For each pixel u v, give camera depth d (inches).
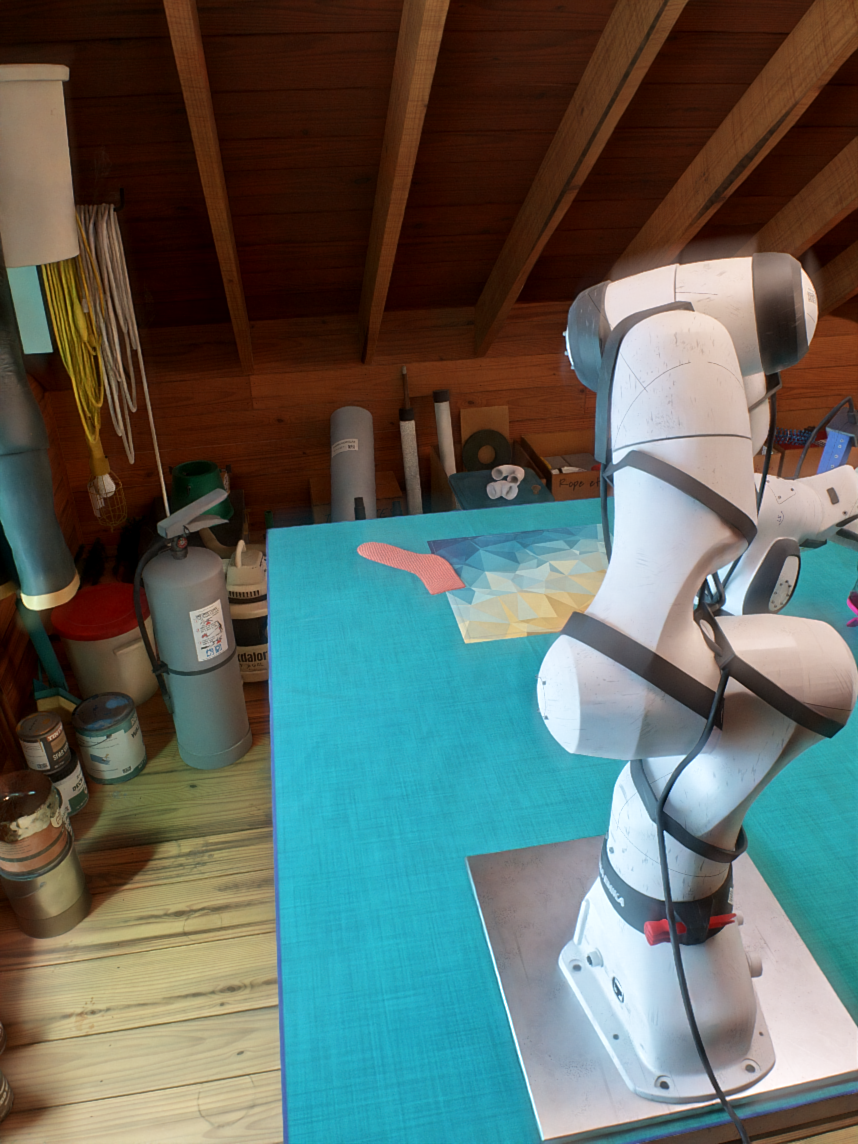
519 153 92.08
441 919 35.51
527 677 50.16
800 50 75.49
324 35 70.71
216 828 85.92
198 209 95.30
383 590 59.25
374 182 94.45
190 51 61.72
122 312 87.69
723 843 27.86
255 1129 60.07
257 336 129.25
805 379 149.93
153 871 81.11
